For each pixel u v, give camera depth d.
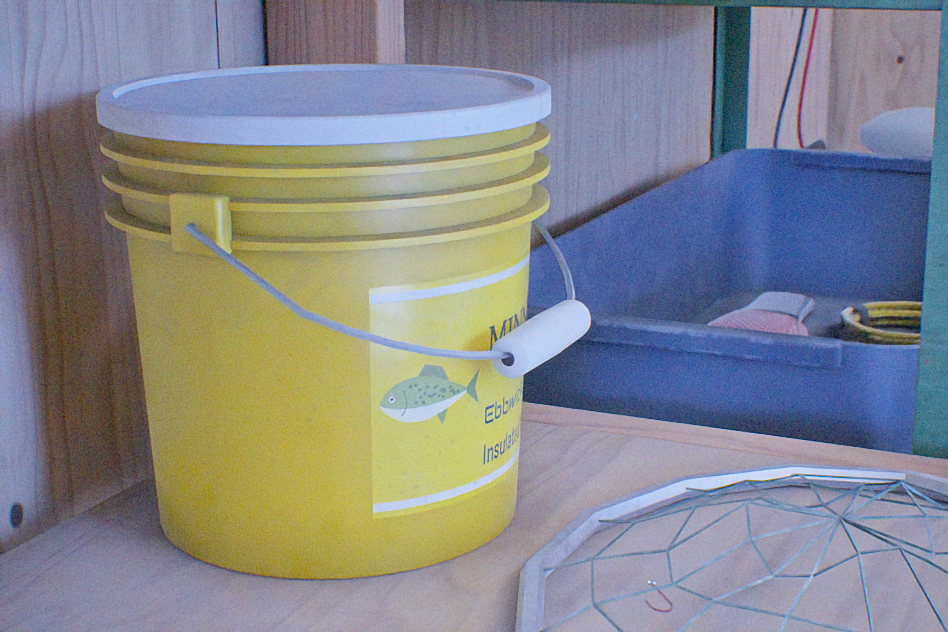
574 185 1.669
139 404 1.027
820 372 1.170
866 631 0.777
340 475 0.822
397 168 0.772
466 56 1.406
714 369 1.205
